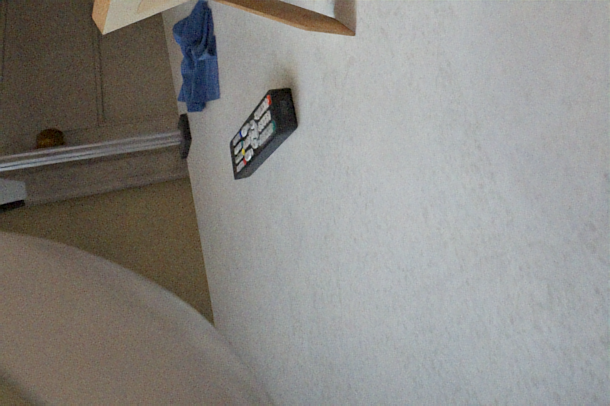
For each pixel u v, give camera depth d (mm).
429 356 344
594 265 238
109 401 73
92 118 1401
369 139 408
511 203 281
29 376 73
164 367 84
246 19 671
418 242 354
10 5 1539
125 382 77
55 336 80
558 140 254
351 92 433
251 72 655
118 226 1243
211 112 825
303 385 521
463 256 315
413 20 357
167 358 87
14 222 1165
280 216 572
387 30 385
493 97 292
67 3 1623
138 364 82
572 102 247
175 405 78
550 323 259
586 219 241
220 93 779
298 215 530
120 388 76
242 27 685
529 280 271
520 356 276
